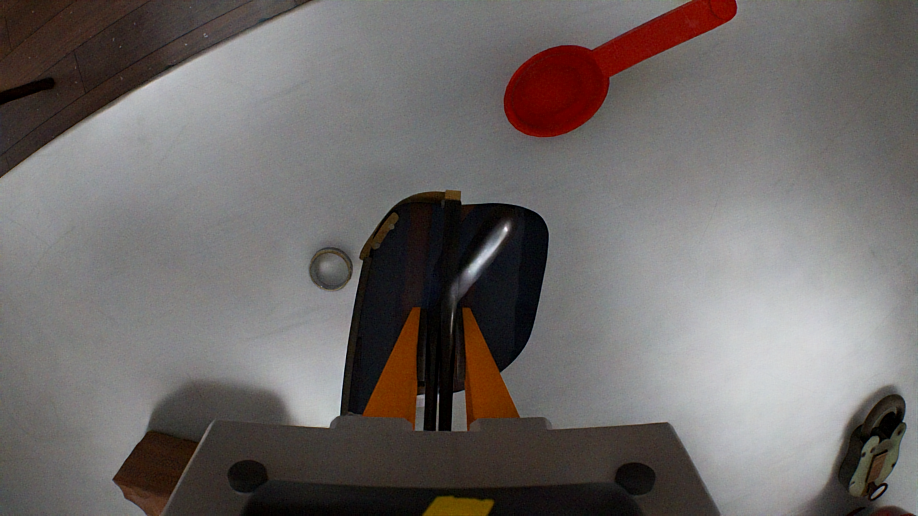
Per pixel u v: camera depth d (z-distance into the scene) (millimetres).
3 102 884
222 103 286
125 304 322
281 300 323
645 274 323
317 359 335
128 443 358
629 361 341
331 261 316
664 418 356
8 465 373
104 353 333
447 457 81
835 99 290
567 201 308
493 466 79
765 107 292
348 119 292
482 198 307
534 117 289
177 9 1021
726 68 285
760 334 339
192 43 1048
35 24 995
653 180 305
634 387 347
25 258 310
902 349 351
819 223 315
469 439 85
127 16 1016
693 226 314
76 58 1036
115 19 1015
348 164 299
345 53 281
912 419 377
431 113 292
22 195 296
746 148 300
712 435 363
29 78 1038
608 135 297
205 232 309
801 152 301
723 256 321
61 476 373
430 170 302
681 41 241
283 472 75
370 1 272
